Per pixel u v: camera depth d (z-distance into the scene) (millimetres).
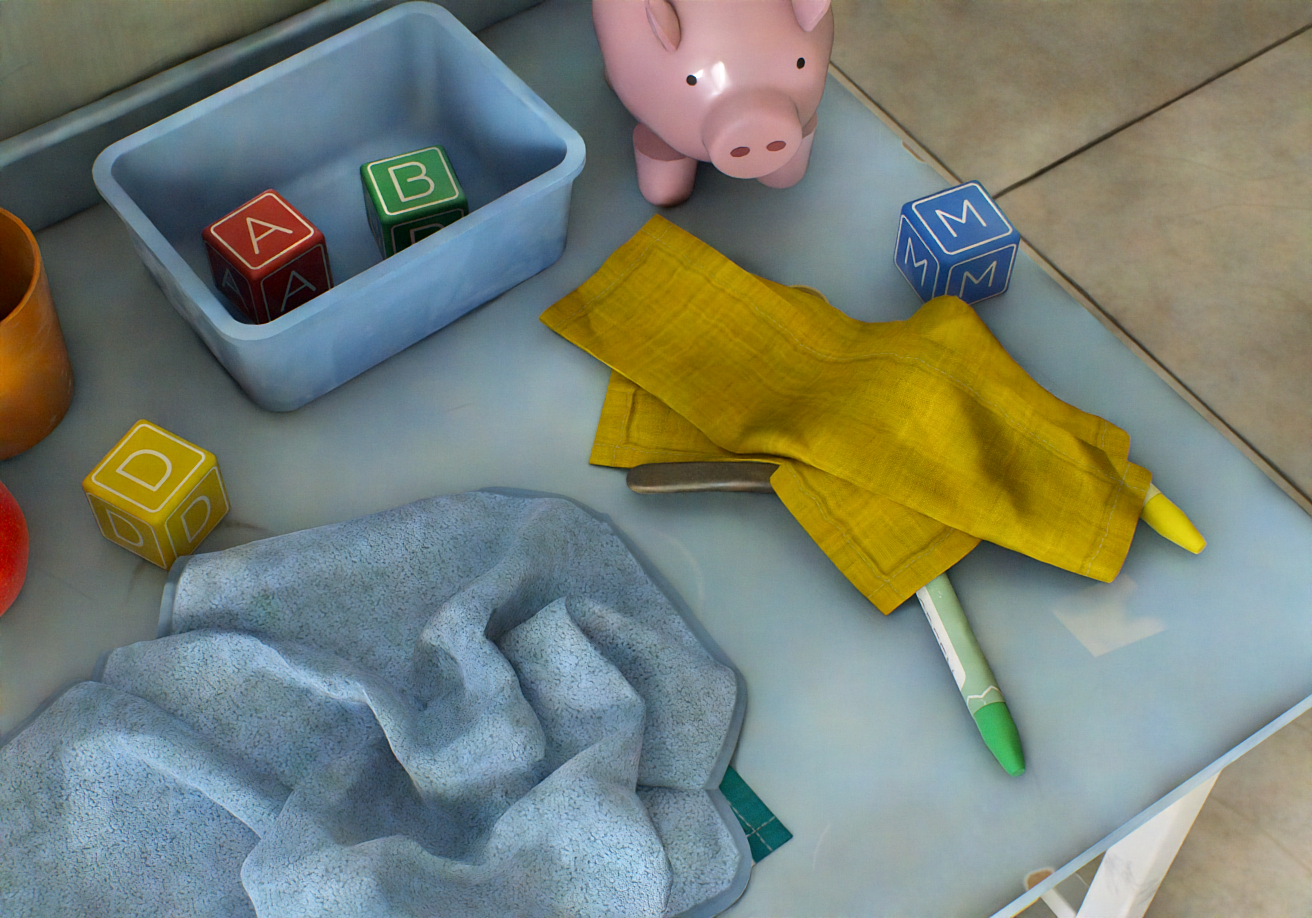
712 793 648
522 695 634
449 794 619
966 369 702
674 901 626
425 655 665
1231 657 682
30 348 698
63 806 642
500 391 751
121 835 637
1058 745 662
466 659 642
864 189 812
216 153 771
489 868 599
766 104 728
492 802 626
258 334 690
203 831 639
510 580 660
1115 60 1520
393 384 753
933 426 695
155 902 627
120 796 642
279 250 741
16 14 740
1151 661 681
